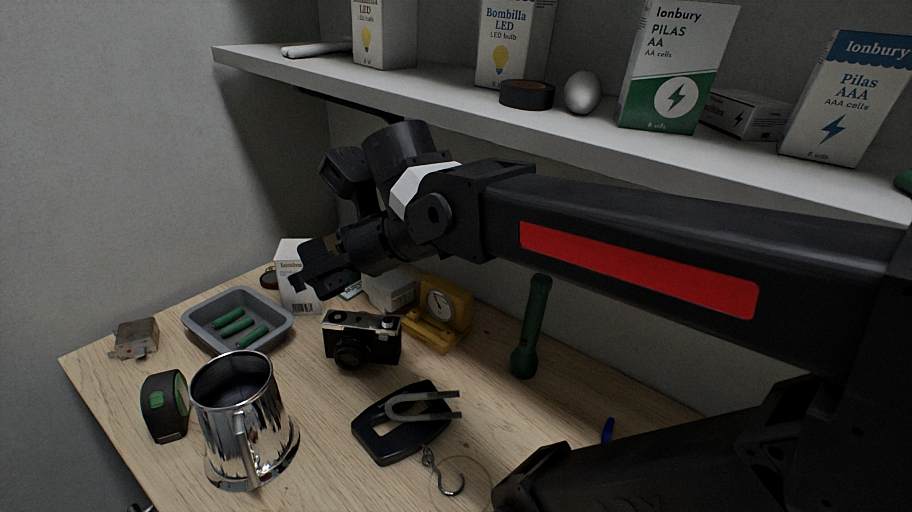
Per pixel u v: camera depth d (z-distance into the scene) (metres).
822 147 0.314
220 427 0.412
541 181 0.263
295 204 0.846
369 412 0.527
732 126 0.363
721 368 0.544
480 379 0.607
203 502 0.441
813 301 0.145
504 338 0.682
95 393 0.543
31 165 0.510
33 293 0.557
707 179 0.281
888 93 0.284
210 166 0.682
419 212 0.308
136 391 0.550
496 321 0.716
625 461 0.251
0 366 0.558
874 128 0.295
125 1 0.524
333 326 0.585
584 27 0.484
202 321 0.646
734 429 0.206
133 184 0.604
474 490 0.471
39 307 0.568
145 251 0.650
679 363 0.577
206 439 0.431
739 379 0.535
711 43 0.322
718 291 0.170
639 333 0.597
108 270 0.619
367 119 0.765
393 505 0.452
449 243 0.301
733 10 0.310
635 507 0.240
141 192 0.616
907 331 0.117
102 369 0.576
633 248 0.193
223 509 0.437
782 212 0.180
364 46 0.528
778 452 0.170
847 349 0.142
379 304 0.712
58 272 0.571
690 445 0.219
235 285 0.749
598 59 0.489
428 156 0.342
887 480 0.130
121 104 0.559
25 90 0.482
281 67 0.517
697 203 0.200
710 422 0.230
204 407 0.399
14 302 0.545
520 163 0.293
